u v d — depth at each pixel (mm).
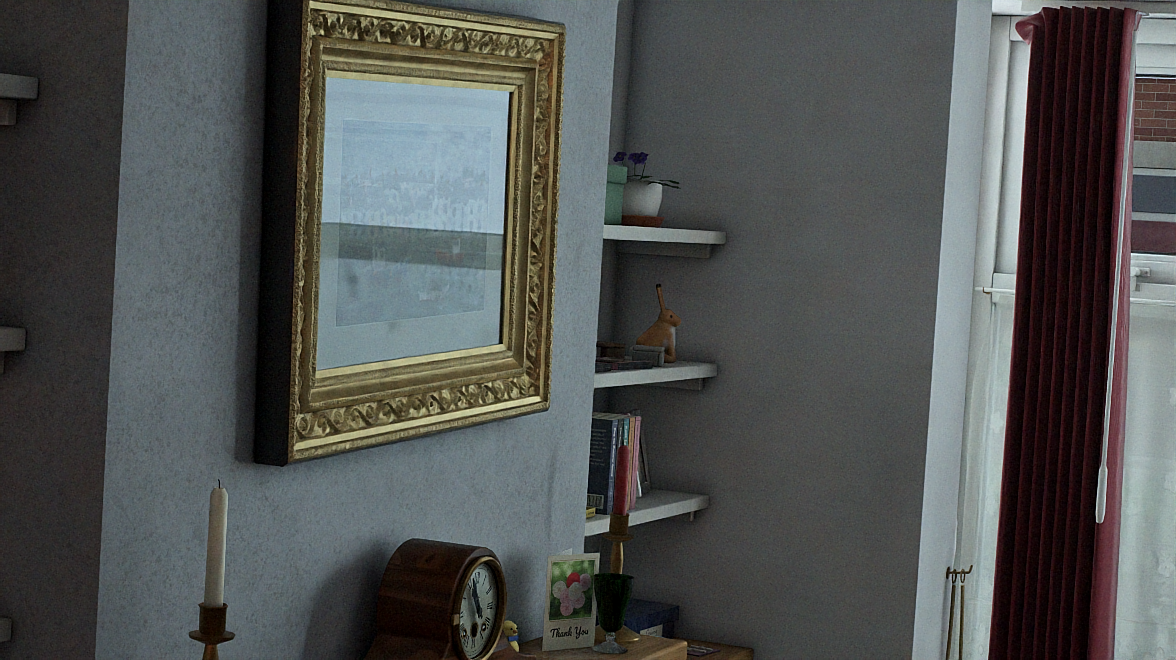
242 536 2767
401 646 2982
